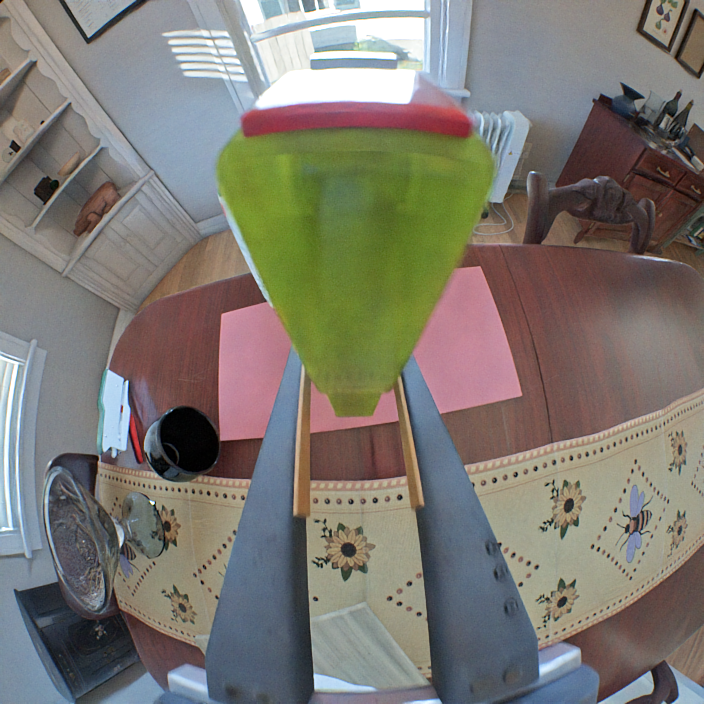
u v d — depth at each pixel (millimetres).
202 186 1154
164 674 196
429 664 197
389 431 306
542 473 260
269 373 344
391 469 292
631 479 227
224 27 379
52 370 800
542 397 289
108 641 407
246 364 352
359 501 284
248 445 322
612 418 261
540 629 186
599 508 228
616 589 175
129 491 319
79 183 770
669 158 378
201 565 275
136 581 268
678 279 291
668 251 1052
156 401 360
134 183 916
